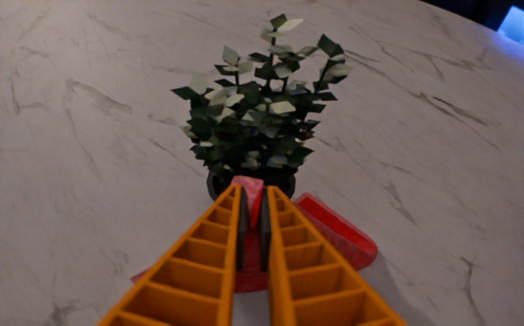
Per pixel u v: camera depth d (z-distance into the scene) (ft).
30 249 0.756
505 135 1.090
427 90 1.190
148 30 1.331
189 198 0.891
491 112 1.156
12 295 0.662
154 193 0.892
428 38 1.421
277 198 0.340
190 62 1.202
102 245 0.793
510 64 1.397
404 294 0.753
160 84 1.130
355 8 1.525
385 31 1.413
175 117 1.046
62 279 0.721
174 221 0.850
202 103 0.398
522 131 1.113
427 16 1.570
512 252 0.814
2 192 0.848
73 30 1.354
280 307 0.168
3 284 0.675
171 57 1.218
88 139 0.984
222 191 0.759
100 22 1.386
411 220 0.879
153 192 0.894
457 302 0.731
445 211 0.898
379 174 0.962
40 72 1.172
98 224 0.826
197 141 0.617
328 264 0.224
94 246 0.788
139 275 0.367
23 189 0.863
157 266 0.188
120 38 1.297
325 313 0.171
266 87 0.516
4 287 0.670
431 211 0.897
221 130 0.400
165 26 1.349
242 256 0.267
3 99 1.081
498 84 1.273
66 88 1.114
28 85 1.126
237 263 0.270
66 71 1.172
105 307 0.693
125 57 1.218
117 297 0.714
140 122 1.030
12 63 1.219
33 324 0.623
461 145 1.044
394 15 1.524
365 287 0.177
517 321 0.671
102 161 0.940
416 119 1.096
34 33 1.364
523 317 0.676
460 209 0.902
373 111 1.103
